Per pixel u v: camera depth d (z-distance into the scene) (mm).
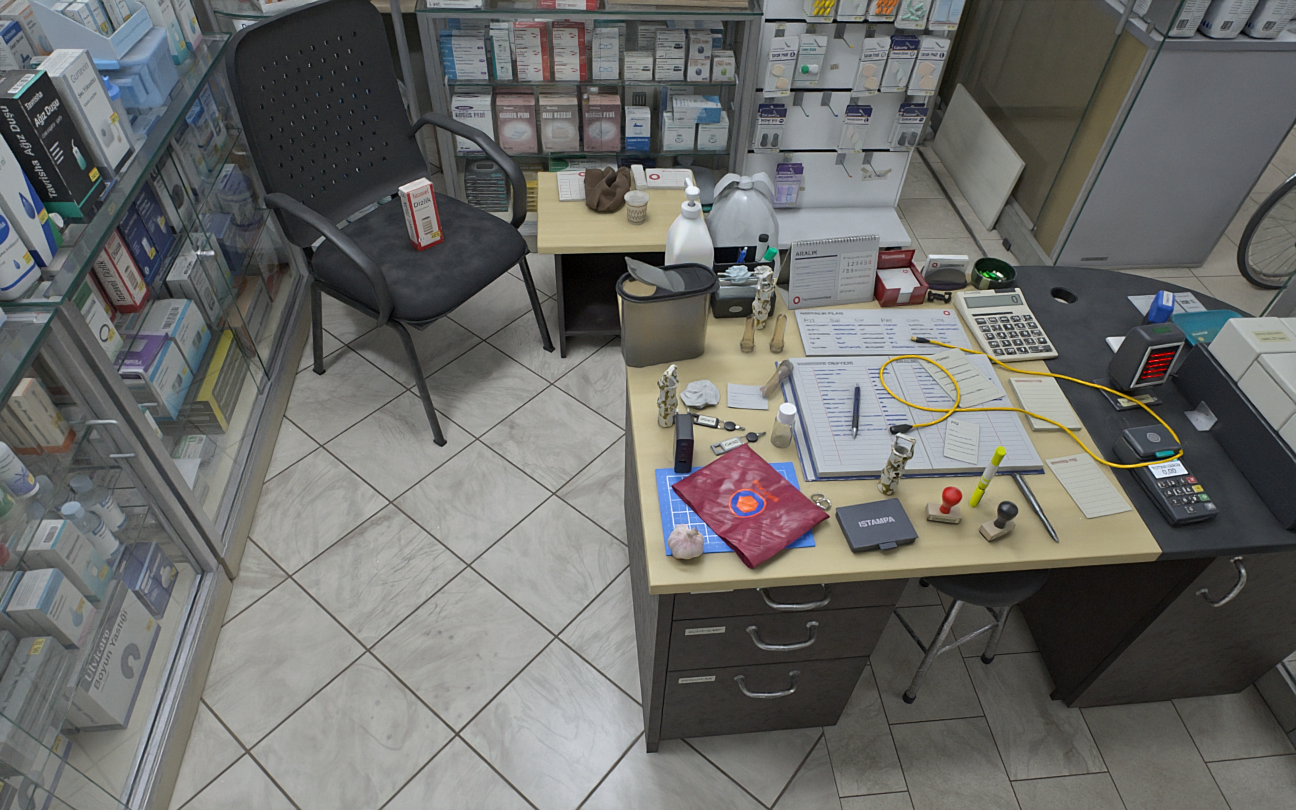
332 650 1924
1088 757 1831
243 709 1818
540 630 1985
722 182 2508
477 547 2141
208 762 1737
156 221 1866
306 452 2337
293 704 1831
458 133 2279
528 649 1949
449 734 1801
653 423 1446
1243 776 1818
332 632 1956
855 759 1804
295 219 2162
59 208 1537
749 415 1470
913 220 3328
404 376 2568
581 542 2167
